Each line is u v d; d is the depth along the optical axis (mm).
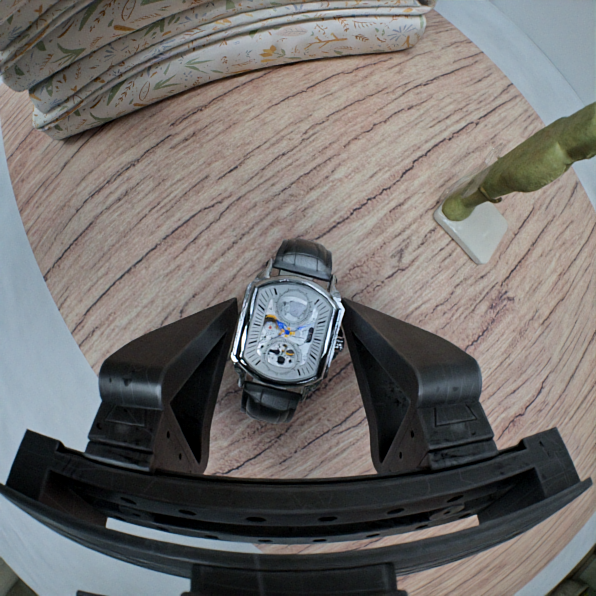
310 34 155
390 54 197
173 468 72
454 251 196
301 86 190
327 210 189
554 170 86
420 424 69
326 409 187
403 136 195
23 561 151
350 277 190
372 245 191
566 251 207
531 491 53
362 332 116
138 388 69
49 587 152
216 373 116
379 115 194
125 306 178
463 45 205
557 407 203
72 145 176
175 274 181
